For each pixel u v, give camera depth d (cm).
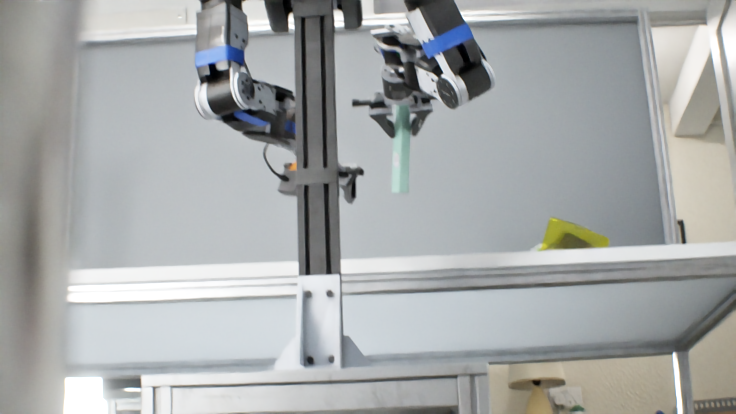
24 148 9.3
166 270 209.4
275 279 209.4
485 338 266.7
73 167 10.5
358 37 309.9
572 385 516.7
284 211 295.7
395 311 237.5
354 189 212.3
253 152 300.7
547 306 238.9
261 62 308.4
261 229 294.4
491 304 235.1
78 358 273.9
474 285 208.2
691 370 514.2
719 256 207.7
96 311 229.4
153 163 300.6
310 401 148.1
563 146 299.2
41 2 9.8
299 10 183.7
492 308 238.5
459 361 278.8
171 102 305.6
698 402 479.3
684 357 277.6
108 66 309.4
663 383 513.5
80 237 295.0
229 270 209.1
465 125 301.5
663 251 208.1
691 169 542.6
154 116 304.6
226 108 182.0
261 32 309.9
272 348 268.4
